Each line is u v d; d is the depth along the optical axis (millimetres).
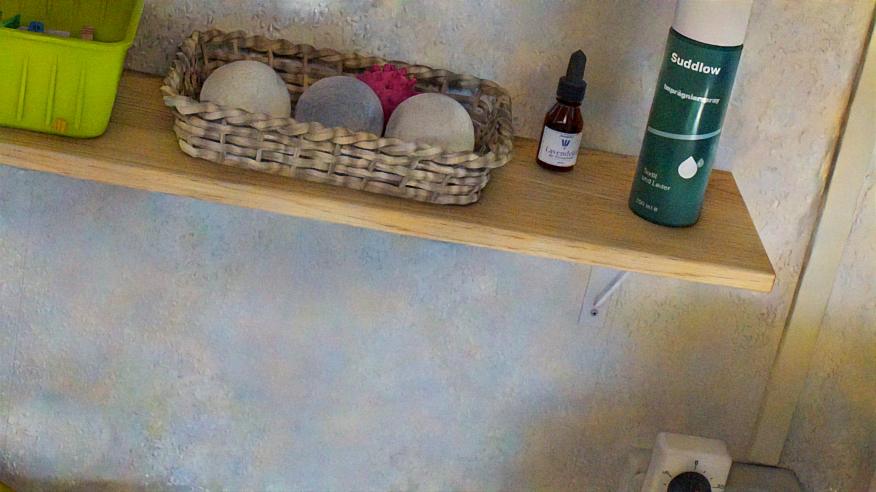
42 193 1547
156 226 1551
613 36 1481
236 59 1473
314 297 1566
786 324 1549
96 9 1431
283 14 1487
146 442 1620
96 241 1559
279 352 1584
